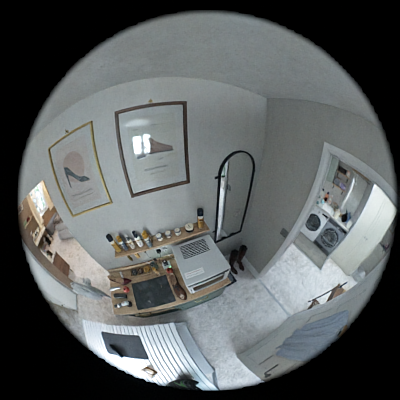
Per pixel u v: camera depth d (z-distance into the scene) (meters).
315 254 1.774
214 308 1.270
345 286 0.754
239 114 0.765
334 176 1.501
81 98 0.197
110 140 0.486
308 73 0.149
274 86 0.449
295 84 0.309
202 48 0.177
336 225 1.427
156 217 0.920
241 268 1.817
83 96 0.195
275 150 0.936
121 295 0.706
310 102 0.427
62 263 0.848
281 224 1.083
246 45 0.131
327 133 0.434
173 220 1.016
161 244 0.922
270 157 1.016
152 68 0.277
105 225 0.715
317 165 0.607
